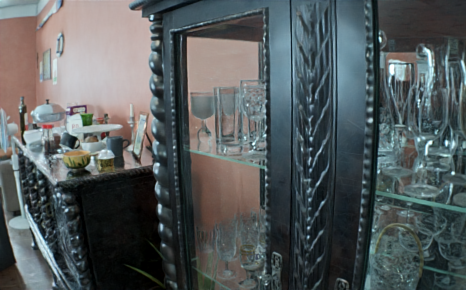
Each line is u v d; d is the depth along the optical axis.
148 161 1.603
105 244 1.425
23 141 2.257
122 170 1.444
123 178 1.454
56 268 1.811
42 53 4.437
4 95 4.633
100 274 1.415
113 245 1.451
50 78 4.015
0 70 4.521
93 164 1.547
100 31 2.575
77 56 3.083
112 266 1.453
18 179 3.089
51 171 1.410
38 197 2.155
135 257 1.529
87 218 1.362
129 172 1.455
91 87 2.832
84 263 1.362
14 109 4.783
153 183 1.559
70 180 1.293
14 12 4.499
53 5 3.672
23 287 1.986
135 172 1.474
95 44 2.679
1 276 2.035
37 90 4.899
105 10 2.472
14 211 3.306
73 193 1.314
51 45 3.947
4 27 4.429
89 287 1.383
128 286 1.513
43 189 1.772
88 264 1.380
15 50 4.652
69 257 1.643
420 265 0.676
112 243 1.447
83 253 1.355
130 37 2.176
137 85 2.161
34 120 2.424
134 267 1.529
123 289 1.497
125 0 2.194
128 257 1.505
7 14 4.413
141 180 1.517
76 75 3.148
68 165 1.401
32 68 4.907
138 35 2.089
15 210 3.281
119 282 1.481
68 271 1.681
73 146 1.860
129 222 1.495
